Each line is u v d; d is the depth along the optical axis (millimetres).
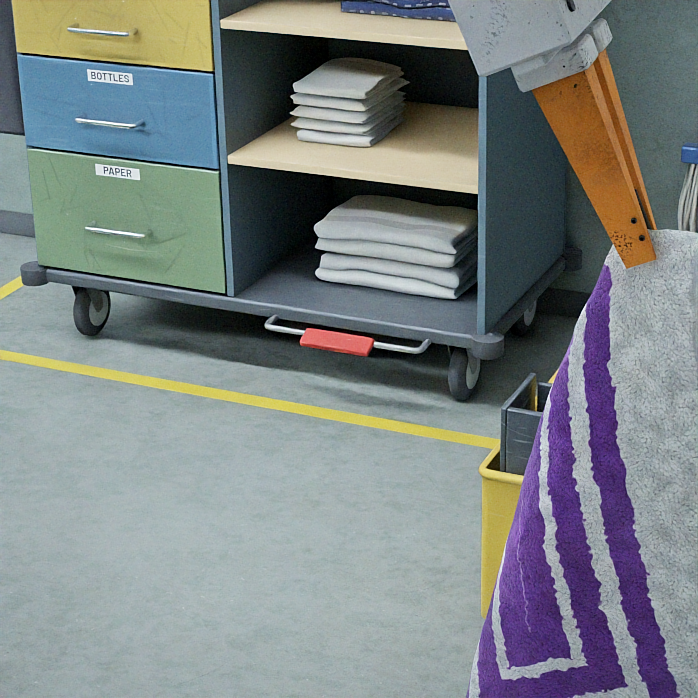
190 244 3427
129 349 3641
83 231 3524
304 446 3220
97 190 3471
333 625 2672
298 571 2819
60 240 3557
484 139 3082
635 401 849
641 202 831
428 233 3375
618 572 881
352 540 2905
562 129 802
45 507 3032
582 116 796
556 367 3510
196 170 3355
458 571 2807
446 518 2965
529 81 789
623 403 853
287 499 3038
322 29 3135
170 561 2857
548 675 916
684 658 881
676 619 876
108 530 2954
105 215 3486
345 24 3159
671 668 887
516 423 2503
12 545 2915
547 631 907
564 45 748
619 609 888
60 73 3401
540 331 3677
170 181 3390
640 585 879
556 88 793
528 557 903
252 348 3631
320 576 2803
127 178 3429
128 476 3129
